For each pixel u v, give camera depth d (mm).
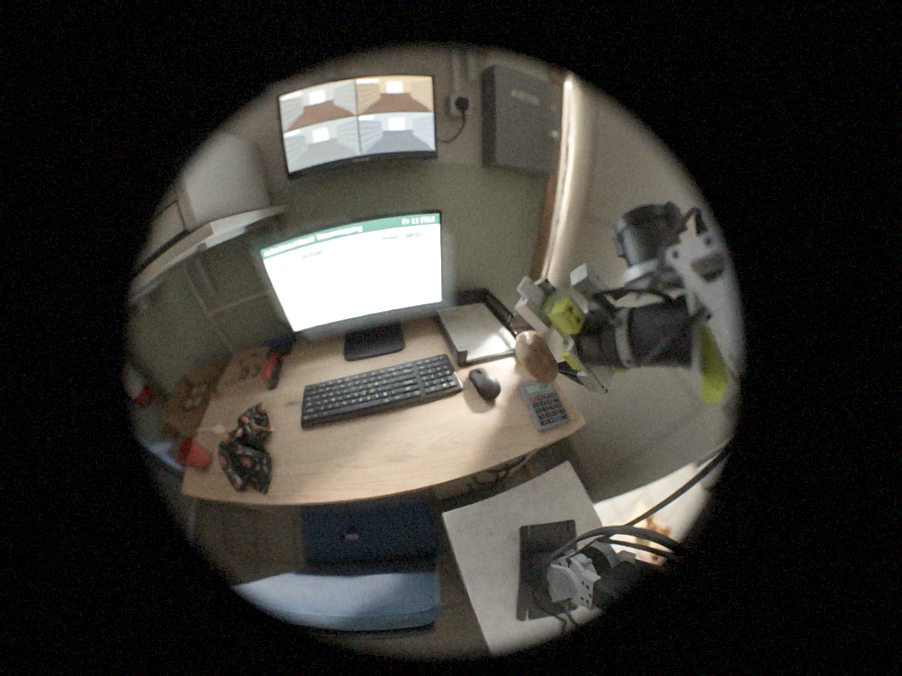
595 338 161
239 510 711
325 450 409
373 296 570
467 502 890
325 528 460
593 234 548
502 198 607
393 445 425
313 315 551
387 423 467
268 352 651
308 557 382
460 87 306
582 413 773
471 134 432
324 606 137
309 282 484
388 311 618
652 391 426
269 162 334
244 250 477
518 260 803
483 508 346
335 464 386
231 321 611
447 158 482
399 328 722
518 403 492
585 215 546
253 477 325
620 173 336
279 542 642
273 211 359
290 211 464
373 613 137
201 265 415
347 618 120
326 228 409
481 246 726
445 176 523
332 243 438
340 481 359
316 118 258
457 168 510
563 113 358
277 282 450
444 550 711
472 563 262
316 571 304
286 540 662
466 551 281
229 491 289
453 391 518
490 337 679
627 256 117
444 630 388
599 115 265
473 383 529
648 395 441
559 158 499
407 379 541
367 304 582
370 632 114
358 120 296
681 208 210
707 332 62
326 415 459
